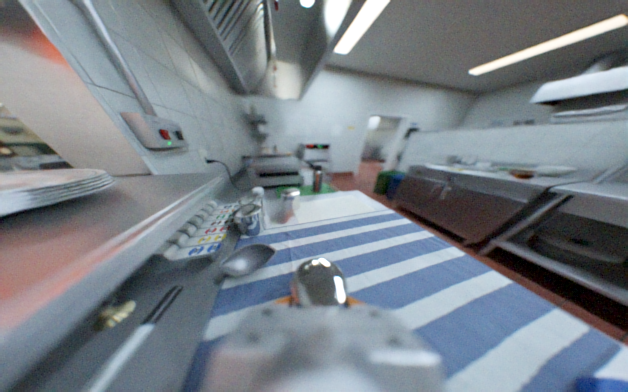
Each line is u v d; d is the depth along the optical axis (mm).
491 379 131
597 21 1421
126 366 137
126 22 357
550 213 1095
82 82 255
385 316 107
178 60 555
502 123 3133
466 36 1637
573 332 165
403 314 180
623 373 136
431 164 1407
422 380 69
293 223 382
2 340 65
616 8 1284
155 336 158
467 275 235
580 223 989
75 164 318
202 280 222
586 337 161
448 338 158
